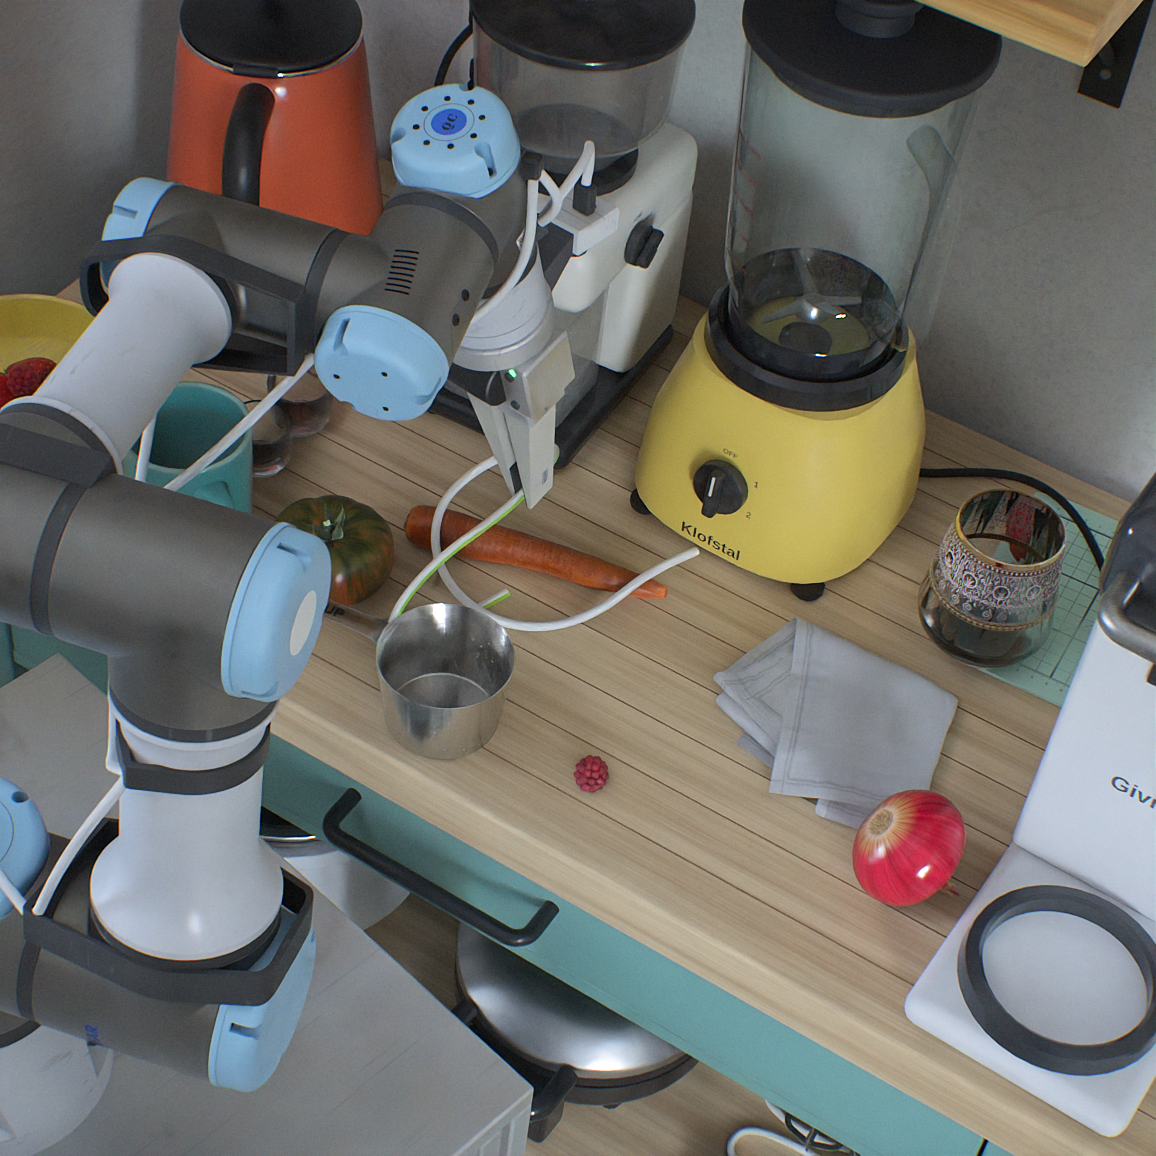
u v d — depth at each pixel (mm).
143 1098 1215
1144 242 1413
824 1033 1240
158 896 1015
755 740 1344
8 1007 1081
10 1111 1159
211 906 1020
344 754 1336
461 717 1279
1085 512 1504
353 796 1416
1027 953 1224
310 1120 1214
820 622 1417
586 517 1464
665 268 1488
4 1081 1149
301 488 1460
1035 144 1412
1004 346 1523
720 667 1384
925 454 1533
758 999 1255
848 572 1450
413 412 1074
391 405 1076
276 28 1424
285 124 1434
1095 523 1498
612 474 1493
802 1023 1246
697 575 1436
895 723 1339
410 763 1312
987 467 1530
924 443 1541
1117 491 1547
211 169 1464
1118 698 1156
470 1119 1223
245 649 905
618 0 1323
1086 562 1472
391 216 1089
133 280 1053
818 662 1369
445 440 1502
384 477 1473
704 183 1580
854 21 1205
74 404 980
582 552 1415
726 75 1512
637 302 1472
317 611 954
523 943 1356
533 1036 1593
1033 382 1529
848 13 1206
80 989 1057
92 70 1610
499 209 1104
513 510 1462
